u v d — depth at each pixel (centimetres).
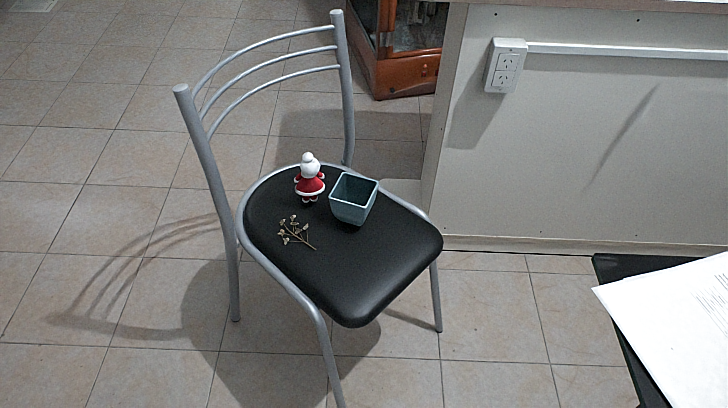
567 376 141.0
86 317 148.6
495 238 162.2
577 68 116.2
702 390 61.9
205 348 143.3
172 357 141.2
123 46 246.4
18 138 199.8
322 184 114.6
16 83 223.8
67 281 156.6
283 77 109.4
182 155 196.3
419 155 200.2
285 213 116.9
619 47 111.2
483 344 146.7
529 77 118.3
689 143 131.6
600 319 153.4
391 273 106.9
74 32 253.6
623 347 66.4
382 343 145.9
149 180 186.6
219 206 102.2
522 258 167.9
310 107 218.7
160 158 194.6
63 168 189.4
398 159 198.3
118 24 260.1
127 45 247.1
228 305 152.7
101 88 223.2
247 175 189.9
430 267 130.6
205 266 161.9
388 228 114.8
